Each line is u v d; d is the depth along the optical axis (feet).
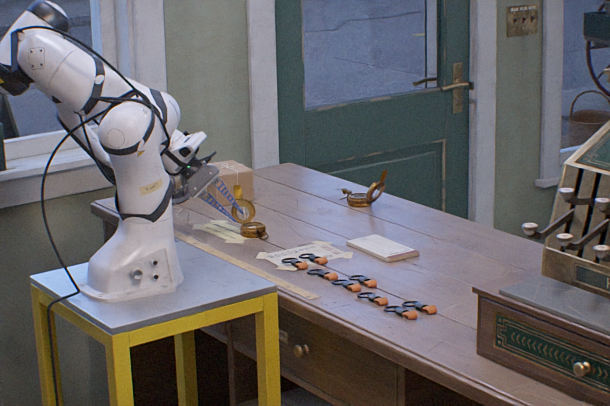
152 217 8.064
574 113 19.457
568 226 7.223
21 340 11.691
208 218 10.097
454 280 8.481
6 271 11.442
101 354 12.252
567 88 33.626
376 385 7.787
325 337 8.173
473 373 6.958
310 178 11.245
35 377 11.866
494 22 14.292
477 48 14.228
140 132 7.712
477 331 7.178
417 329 7.633
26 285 11.598
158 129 7.918
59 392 8.751
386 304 8.045
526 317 6.780
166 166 9.517
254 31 12.391
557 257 7.069
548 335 6.655
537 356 6.758
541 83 15.069
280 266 8.865
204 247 9.340
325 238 9.488
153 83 11.851
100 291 8.072
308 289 8.393
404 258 8.955
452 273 8.626
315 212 10.183
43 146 11.681
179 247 9.083
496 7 14.263
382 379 7.721
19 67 8.185
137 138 7.709
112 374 7.676
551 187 15.586
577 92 30.747
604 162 6.938
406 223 9.812
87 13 49.877
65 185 11.554
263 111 12.672
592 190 6.917
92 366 12.220
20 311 11.619
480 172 14.686
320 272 8.615
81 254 11.875
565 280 7.047
